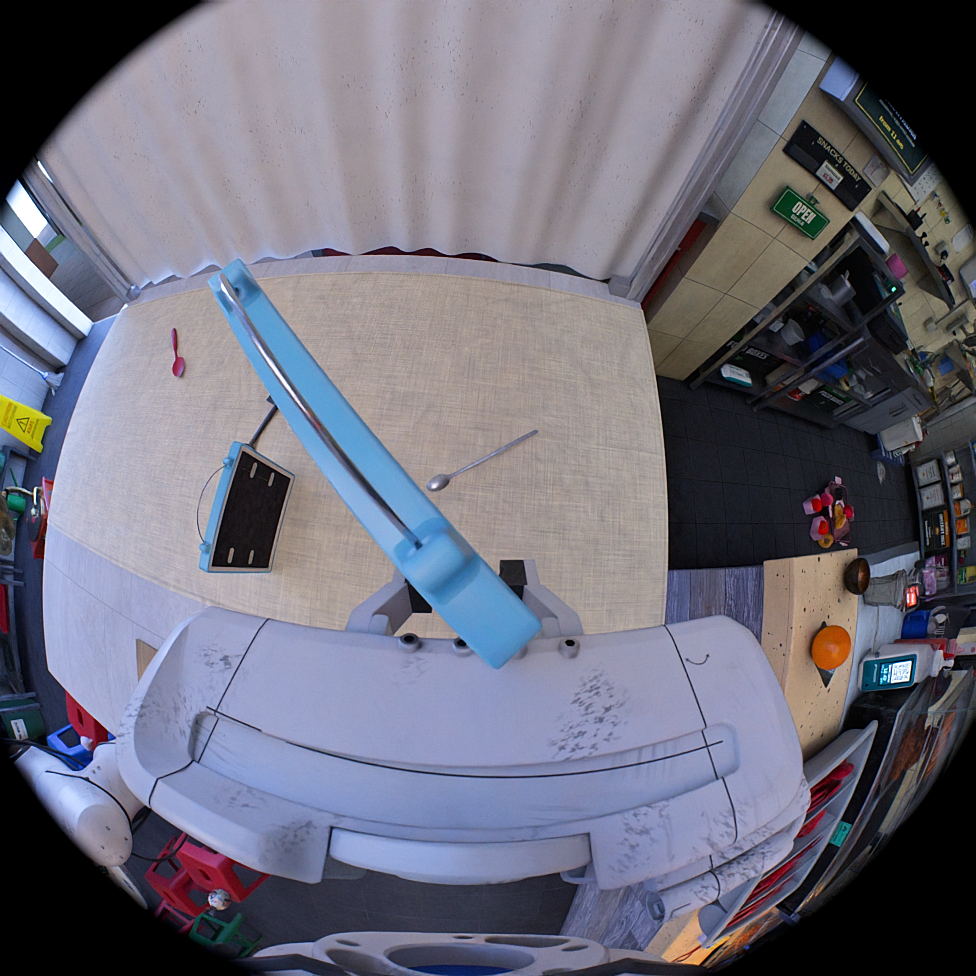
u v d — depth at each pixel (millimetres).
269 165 377
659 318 1074
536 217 528
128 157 189
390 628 104
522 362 577
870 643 340
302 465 497
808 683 314
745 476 1355
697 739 56
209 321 561
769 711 54
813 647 317
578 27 148
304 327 567
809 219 441
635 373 596
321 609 443
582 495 522
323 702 66
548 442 541
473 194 500
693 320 1041
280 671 71
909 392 881
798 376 1195
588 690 72
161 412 496
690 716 61
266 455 496
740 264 727
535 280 641
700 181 330
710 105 214
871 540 1362
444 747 59
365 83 260
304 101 263
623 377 590
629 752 57
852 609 353
